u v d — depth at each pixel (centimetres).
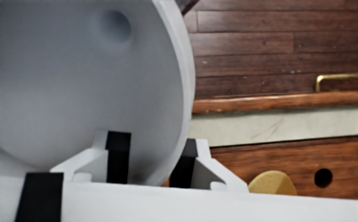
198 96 131.6
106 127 19.0
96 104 19.6
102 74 20.1
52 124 19.2
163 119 16.9
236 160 50.3
